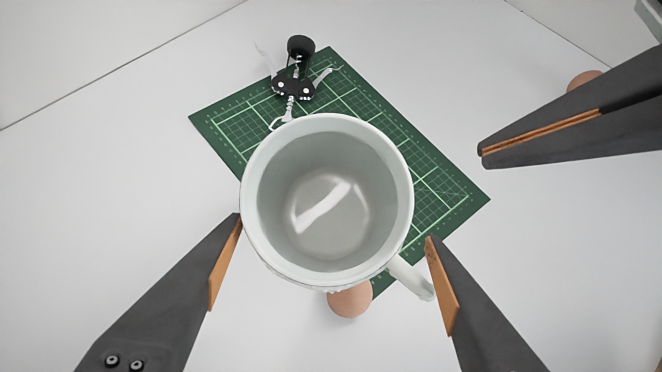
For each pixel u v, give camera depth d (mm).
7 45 426
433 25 657
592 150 196
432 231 479
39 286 404
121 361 111
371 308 432
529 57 648
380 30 637
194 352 392
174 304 134
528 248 487
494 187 523
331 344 410
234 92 546
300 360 400
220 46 582
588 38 656
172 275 148
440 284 174
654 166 571
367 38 625
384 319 428
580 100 203
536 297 459
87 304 401
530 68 636
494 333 140
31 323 388
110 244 431
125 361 111
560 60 653
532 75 629
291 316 418
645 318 463
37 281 406
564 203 524
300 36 552
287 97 537
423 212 490
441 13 673
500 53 644
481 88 603
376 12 656
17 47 435
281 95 536
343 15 643
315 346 407
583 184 542
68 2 443
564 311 455
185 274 149
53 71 480
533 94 610
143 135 498
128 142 491
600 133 193
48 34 449
